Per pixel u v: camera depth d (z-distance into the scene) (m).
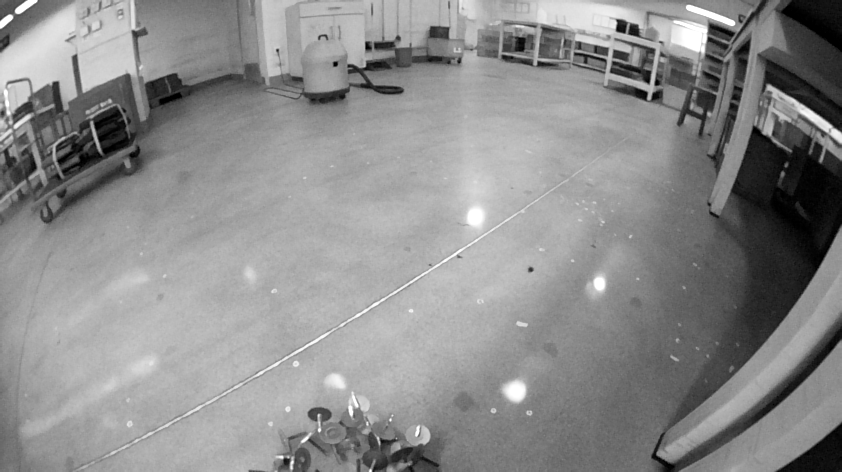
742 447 0.150
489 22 8.193
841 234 0.100
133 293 0.577
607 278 0.677
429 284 0.666
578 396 0.446
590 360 0.502
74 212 0.915
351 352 0.523
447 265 0.715
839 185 0.557
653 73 3.123
